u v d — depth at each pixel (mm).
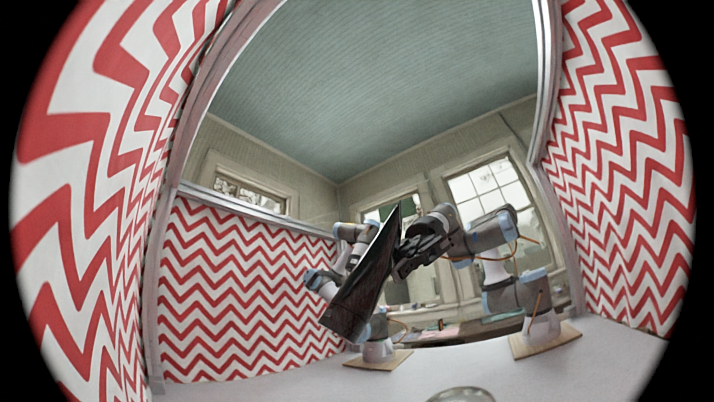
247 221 633
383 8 839
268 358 481
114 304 85
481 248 352
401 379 384
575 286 296
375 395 317
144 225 233
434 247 257
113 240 91
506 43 919
